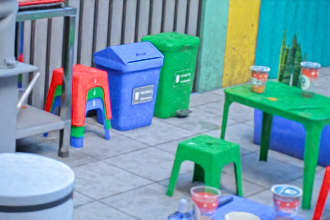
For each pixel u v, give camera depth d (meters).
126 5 5.690
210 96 6.274
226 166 4.897
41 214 2.507
